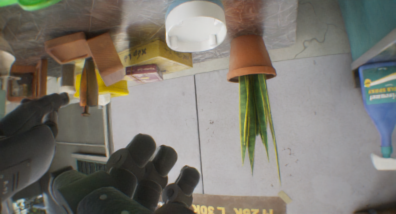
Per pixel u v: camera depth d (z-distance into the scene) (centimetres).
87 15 24.3
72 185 5.6
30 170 14.1
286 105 56.8
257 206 59.1
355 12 37.5
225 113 64.7
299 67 55.2
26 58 34.3
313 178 52.5
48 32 26.3
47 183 289.4
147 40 36.5
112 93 53.3
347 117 49.0
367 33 33.9
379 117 36.9
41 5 12.0
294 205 54.4
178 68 44.7
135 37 34.4
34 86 39.5
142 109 79.1
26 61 35.9
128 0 22.7
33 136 14.5
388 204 41.6
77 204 5.0
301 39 54.8
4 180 10.9
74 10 22.4
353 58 45.5
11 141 12.1
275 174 57.4
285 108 56.9
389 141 35.7
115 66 30.0
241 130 39.0
